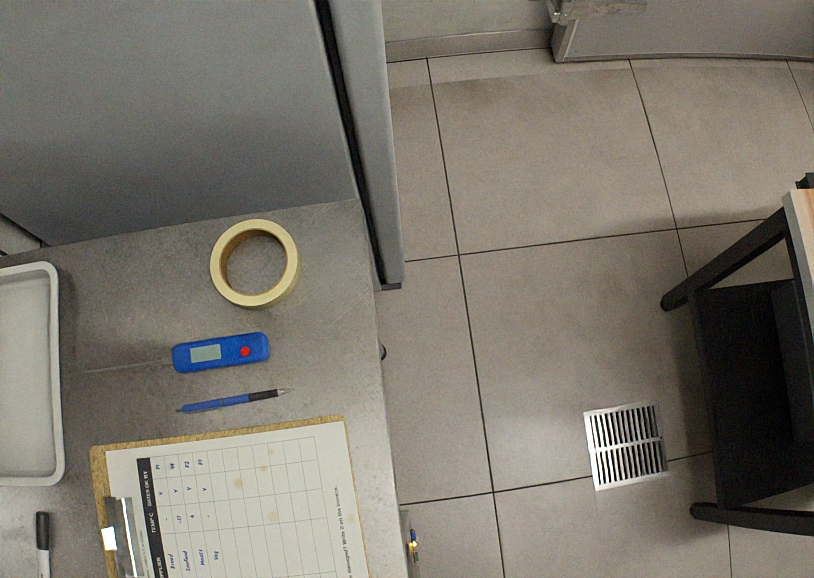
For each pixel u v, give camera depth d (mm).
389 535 706
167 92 686
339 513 709
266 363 755
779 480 1336
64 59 582
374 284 1589
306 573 692
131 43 587
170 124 754
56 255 792
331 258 784
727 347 1416
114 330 767
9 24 498
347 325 764
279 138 834
